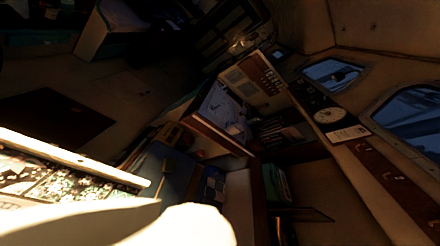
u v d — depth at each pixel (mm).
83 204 56
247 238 659
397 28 668
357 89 737
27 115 833
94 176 265
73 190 236
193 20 2428
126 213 60
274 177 754
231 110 1044
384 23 720
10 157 211
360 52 919
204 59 3742
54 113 927
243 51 2677
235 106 1155
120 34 1242
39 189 213
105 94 1255
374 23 774
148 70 1879
